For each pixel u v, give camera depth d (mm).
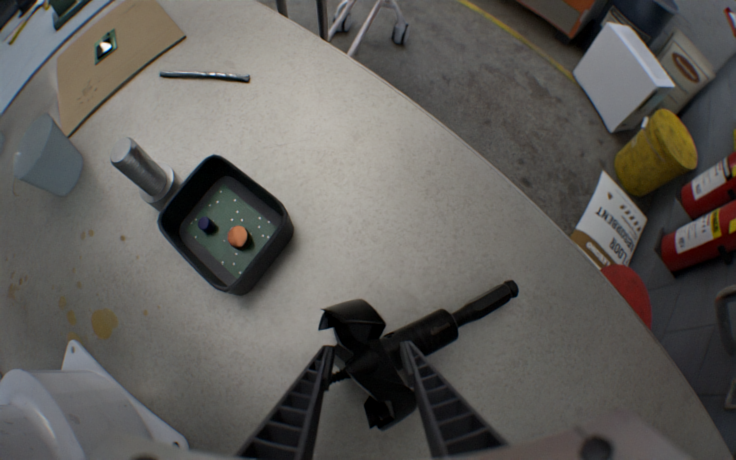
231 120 229
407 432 170
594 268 208
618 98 1233
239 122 229
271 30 264
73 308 174
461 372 183
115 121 227
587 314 197
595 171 1297
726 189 604
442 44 1474
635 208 1197
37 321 164
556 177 1268
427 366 124
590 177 1284
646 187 1174
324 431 167
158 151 219
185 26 268
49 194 201
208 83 241
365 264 201
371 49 1432
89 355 162
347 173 219
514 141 1309
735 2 640
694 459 149
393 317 192
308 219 208
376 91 243
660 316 742
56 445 78
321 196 213
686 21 1037
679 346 574
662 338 667
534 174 1264
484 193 220
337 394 175
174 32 260
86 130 224
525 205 220
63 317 170
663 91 1038
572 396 178
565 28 1443
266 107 234
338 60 252
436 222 212
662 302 775
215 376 173
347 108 236
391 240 207
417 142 230
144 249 194
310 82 243
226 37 261
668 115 1007
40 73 256
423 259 204
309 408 93
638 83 1075
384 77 1375
